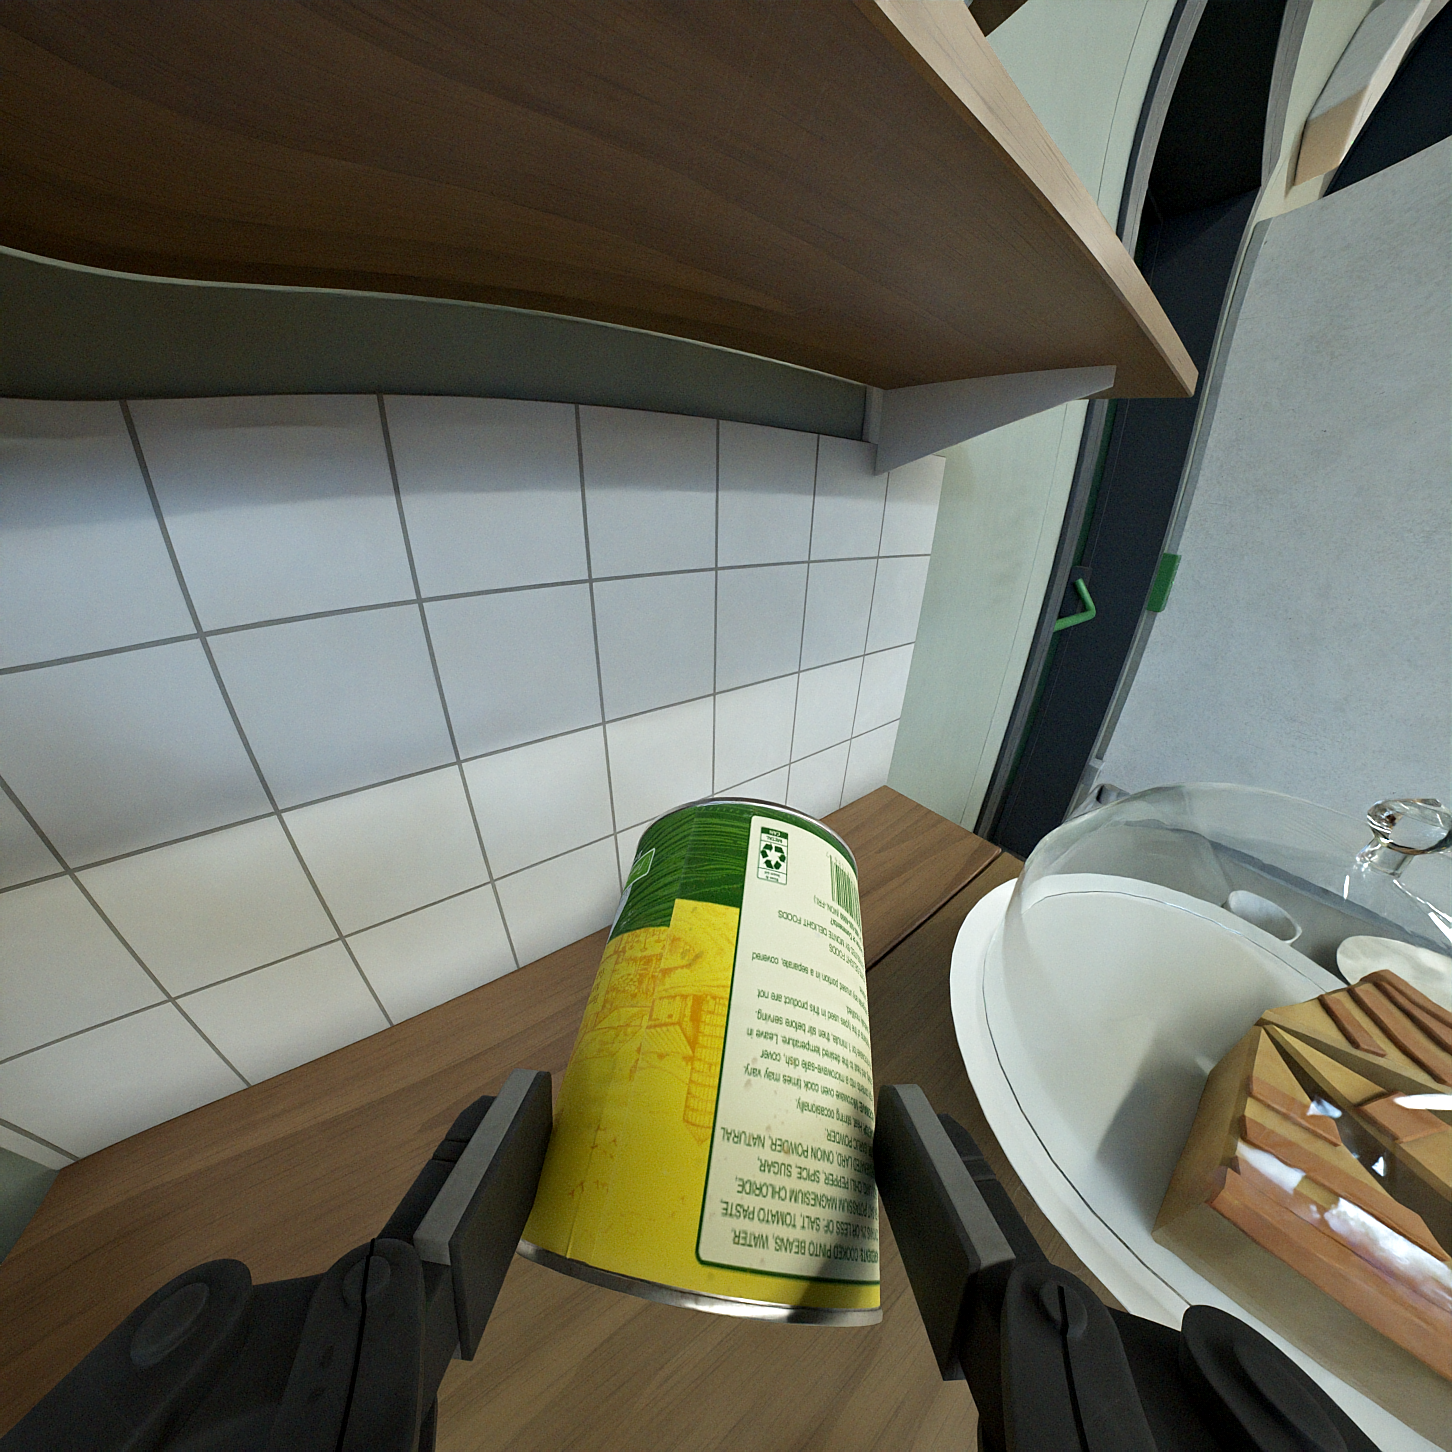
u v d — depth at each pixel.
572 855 0.363
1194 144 0.727
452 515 0.234
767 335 0.256
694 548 0.325
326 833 0.252
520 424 0.235
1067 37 0.350
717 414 0.309
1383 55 0.785
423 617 0.244
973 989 0.260
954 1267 0.052
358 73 0.076
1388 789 0.966
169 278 0.145
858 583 0.441
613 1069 0.086
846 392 0.364
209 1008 0.241
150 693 0.183
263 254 0.134
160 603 0.175
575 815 0.351
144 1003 0.218
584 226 0.143
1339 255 0.832
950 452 0.471
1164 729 1.426
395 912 0.294
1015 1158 0.176
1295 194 1.031
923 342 0.250
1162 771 1.456
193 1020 0.237
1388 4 0.779
